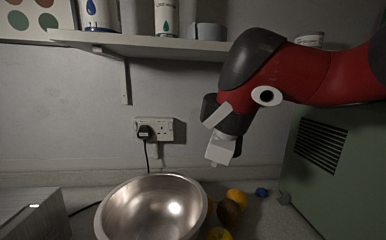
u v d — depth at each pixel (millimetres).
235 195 508
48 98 532
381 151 312
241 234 451
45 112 543
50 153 585
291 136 561
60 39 326
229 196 514
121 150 616
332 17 573
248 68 223
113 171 615
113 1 366
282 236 450
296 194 536
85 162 607
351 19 583
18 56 488
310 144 479
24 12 451
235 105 263
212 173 675
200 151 660
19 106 528
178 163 658
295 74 216
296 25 565
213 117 290
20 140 559
